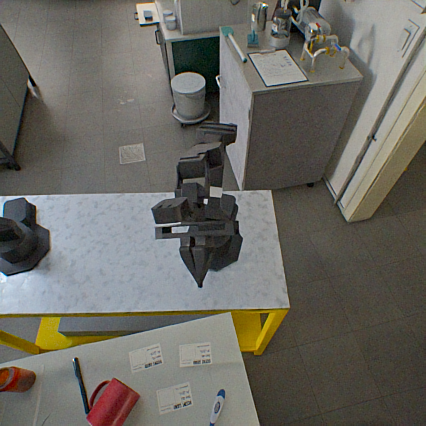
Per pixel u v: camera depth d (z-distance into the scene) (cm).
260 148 181.4
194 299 98.6
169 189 229.9
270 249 108.5
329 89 157.4
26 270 104.3
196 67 259.0
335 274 190.7
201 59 254.2
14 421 74.6
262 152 184.6
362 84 170.6
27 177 237.8
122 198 121.8
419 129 146.0
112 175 238.1
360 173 189.0
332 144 193.1
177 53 245.7
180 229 113.5
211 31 240.6
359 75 155.3
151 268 104.8
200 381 78.8
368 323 173.6
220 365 80.9
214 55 253.9
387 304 179.6
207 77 268.7
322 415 148.9
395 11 139.7
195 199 51.5
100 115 278.9
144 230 113.4
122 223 115.2
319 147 192.6
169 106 285.3
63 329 149.0
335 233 207.2
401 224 210.7
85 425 73.5
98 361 81.5
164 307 97.3
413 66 134.7
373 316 175.8
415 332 170.4
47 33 367.9
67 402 76.2
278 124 169.3
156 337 85.0
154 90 299.4
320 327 172.8
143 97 293.3
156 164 244.3
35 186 232.6
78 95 296.5
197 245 52.4
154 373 79.9
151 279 102.6
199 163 53.6
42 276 103.4
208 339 84.6
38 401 76.3
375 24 152.0
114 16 391.8
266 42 174.3
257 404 152.0
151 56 334.7
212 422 72.9
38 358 81.9
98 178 236.5
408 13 133.7
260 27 179.0
